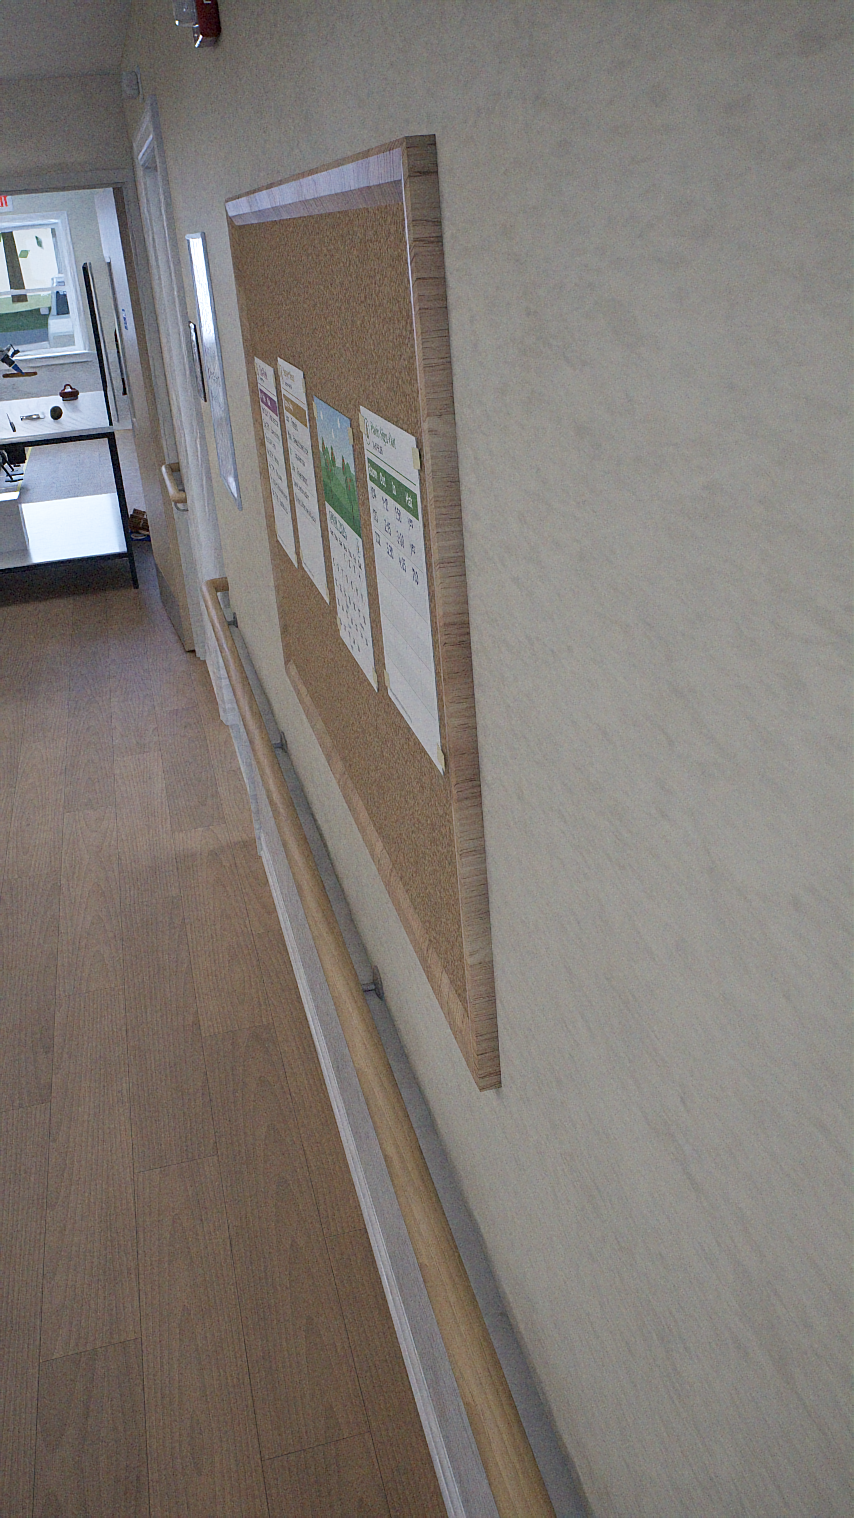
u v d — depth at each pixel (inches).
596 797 28.51
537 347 27.36
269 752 94.46
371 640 51.48
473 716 38.39
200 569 194.03
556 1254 39.83
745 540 19.46
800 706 18.63
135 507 375.27
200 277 108.97
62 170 201.30
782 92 16.40
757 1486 25.78
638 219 21.30
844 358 16.02
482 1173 50.00
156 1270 96.61
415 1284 77.54
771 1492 25.07
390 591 45.69
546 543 28.99
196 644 235.85
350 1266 95.42
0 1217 103.28
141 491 398.53
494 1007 42.42
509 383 29.70
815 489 17.22
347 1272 94.90
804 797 18.98
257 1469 80.39
